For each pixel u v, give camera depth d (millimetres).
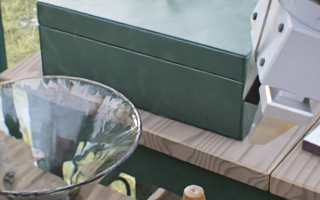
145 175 832
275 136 553
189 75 735
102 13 768
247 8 776
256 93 597
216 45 708
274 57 503
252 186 754
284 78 513
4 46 1371
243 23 747
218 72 716
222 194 781
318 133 733
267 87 527
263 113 520
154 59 749
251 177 711
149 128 761
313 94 521
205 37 722
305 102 529
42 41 819
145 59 755
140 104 785
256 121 549
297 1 493
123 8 778
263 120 535
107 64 785
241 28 738
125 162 841
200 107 746
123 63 772
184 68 735
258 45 530
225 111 732
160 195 1204
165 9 775
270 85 516
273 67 507
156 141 759
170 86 754
